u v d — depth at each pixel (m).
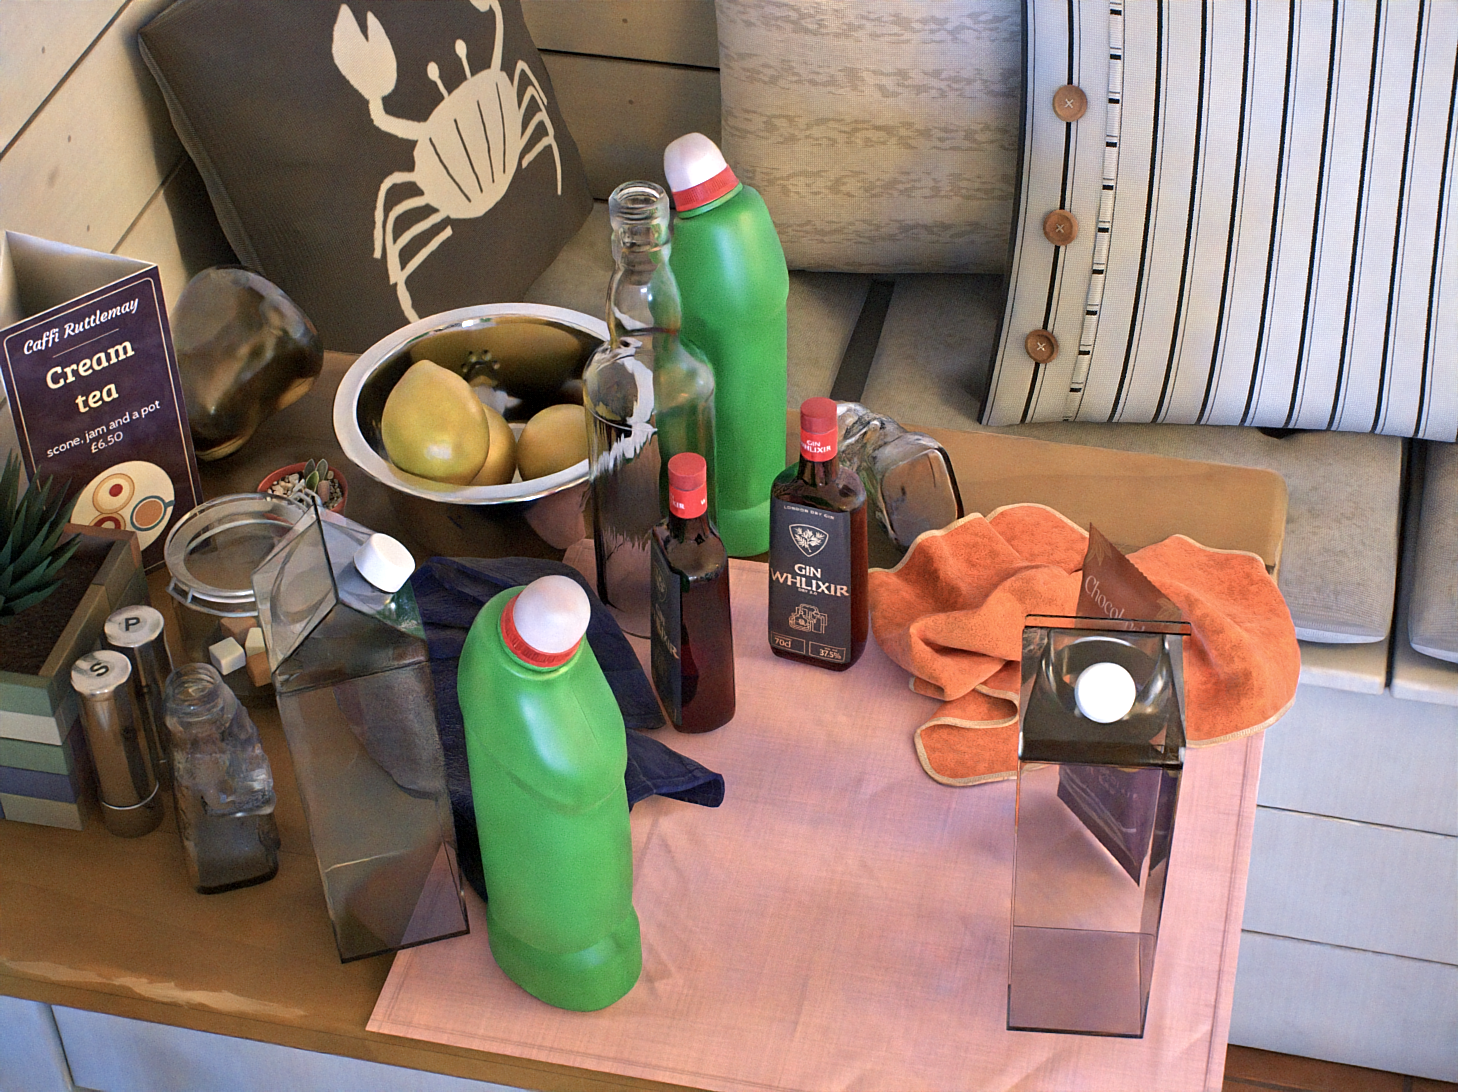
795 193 2.212
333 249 1.987
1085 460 1.717
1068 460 1.718
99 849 1.484
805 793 1.501
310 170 1.958
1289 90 1.992
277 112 1.929
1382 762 2.062
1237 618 1.590
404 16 2.027
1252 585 1.613
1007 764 1.511
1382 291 2.031
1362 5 1.988
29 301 1.601
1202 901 1.434
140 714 1.452
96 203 1.873
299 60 1.937
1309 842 2.135
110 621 1.458
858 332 2.329
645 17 2.348
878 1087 1.347
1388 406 2.075
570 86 2.414
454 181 2.077
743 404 1.571
